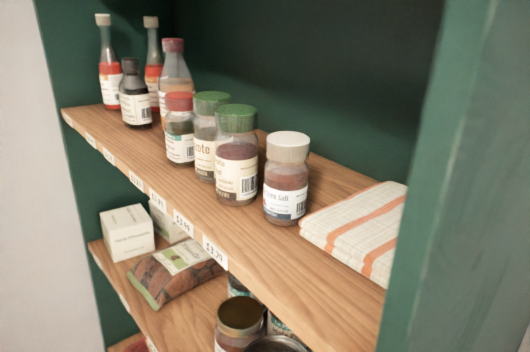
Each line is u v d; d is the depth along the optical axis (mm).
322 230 402
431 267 212
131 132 716
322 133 629
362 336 309
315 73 610
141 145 660
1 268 932
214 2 775
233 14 736
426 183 194
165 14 901
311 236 413
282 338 585
